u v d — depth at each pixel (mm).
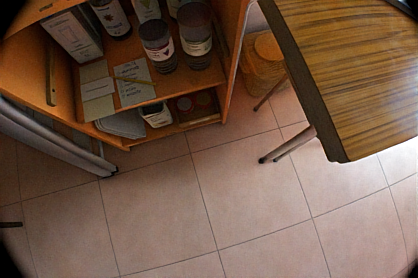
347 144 224
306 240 901
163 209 926
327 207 935
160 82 608
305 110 569
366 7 273
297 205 936
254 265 875
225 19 447
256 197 943
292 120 1029
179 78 612
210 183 954
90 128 656
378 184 960
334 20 264
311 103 268
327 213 928
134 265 867
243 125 1020
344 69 246
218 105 947
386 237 900
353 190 953
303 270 870
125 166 967
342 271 867
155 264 871
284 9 266
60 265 855
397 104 237
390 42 259
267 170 971
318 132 272
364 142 225
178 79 611
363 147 223
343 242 898
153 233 901
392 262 870
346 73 245
